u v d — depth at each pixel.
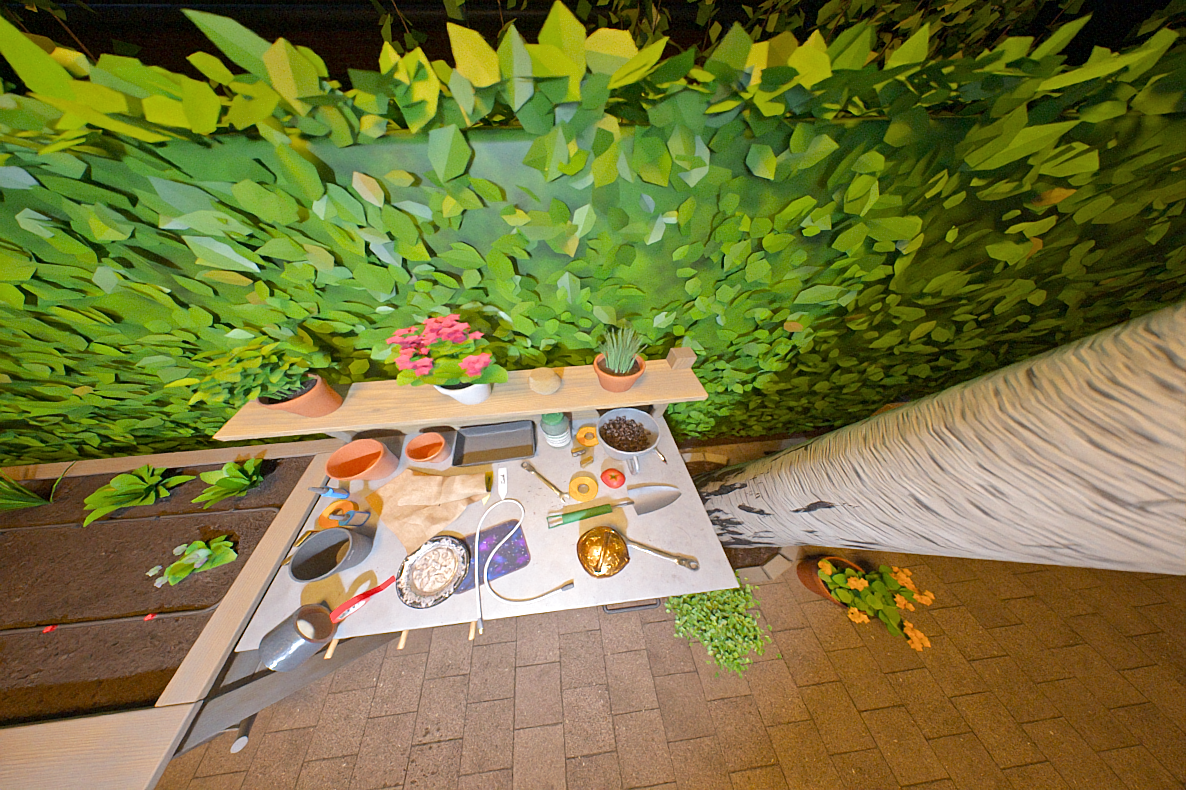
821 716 0.889
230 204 0.382
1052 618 1.051
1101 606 1.074
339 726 0.890
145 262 0.419
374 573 0.575
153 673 0.545
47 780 0.423
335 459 0.674
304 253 0.437
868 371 0.992
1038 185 0.480
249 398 0.414
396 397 0.561
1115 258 0.615
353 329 0.629
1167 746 0.836
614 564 0.515
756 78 0.326
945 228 0.549
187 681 0.496
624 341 0.449
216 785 0.814
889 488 0.399
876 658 0.982
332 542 0.588
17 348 0.582
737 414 1.267
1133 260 0.684
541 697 0.928
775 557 1.171
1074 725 0.867
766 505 0.695
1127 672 0.947
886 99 0.343
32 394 0.717
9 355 0.596
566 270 0.547
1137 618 1.047
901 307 0.683
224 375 0.383
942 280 0.614
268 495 0.801
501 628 1.057
